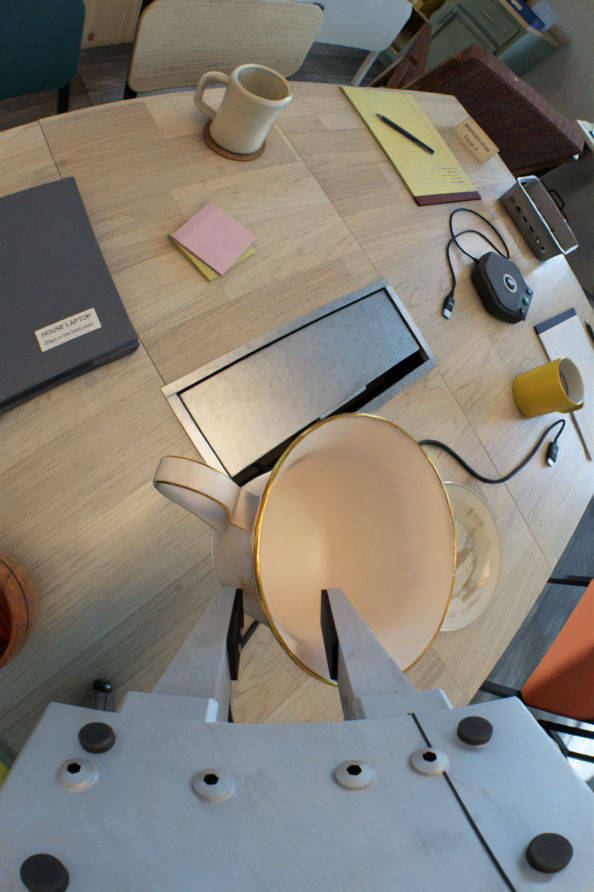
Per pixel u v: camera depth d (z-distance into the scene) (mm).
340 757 54
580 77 1845
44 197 332
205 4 481
